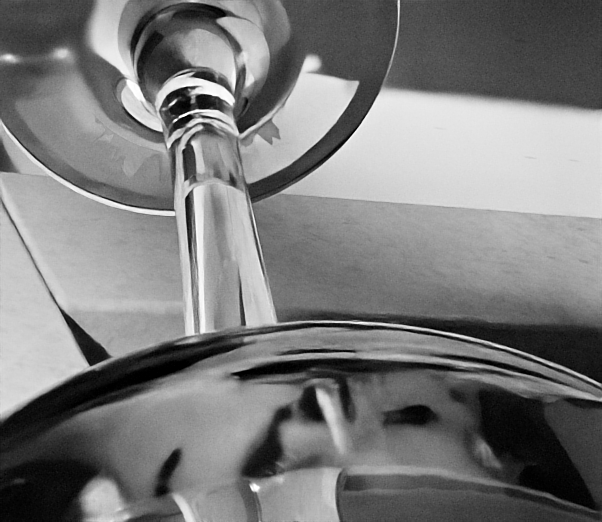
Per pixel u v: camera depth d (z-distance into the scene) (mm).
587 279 461
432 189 573
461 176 594
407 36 776
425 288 428
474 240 471
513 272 454
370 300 413
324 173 563
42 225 411
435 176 588
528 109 702
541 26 864
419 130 637
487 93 711
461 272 445
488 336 421
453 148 624
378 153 598
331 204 472
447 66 740
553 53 811
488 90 717
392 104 662
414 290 425
